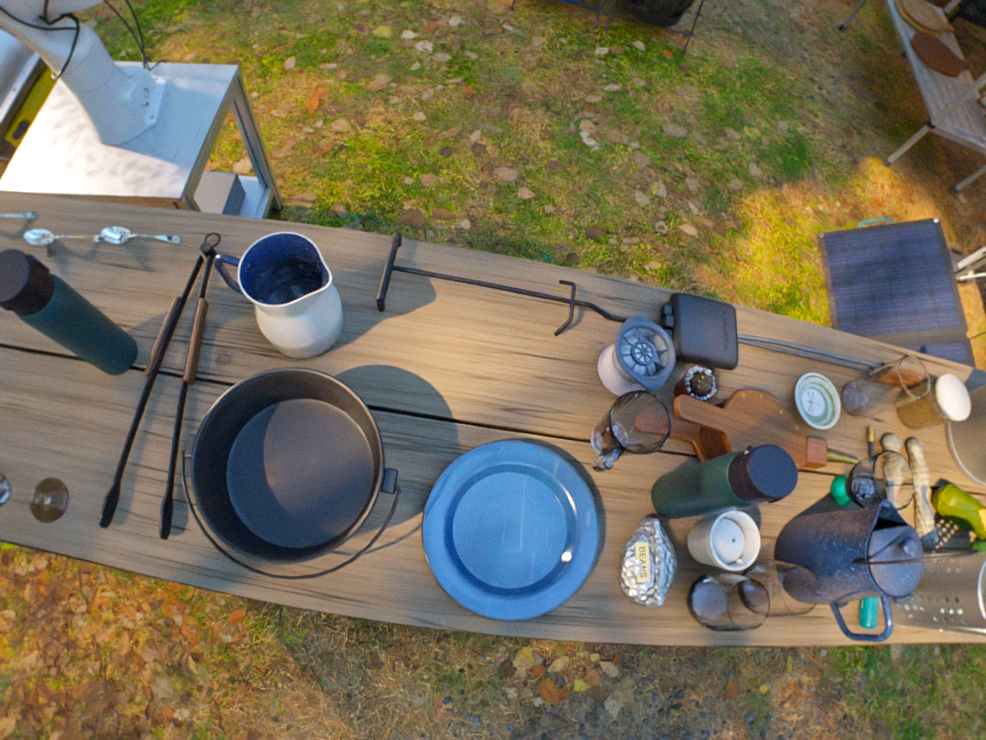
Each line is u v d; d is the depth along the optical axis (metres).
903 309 1.690
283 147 1.699
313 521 0.604
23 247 0.680
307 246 0.599
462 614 0.634
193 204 1.019
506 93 1.925
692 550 0.688
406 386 0.712
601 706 1.323
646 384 0.679
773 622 0.688
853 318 1.787
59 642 1.143
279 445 0.624
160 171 0.966
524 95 1.936
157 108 1.003
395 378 0.712
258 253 0.590
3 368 0.623
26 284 0.435
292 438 0.629
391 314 0.739
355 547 0.639
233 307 0.706
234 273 0.722
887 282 1.750
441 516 0.649
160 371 0.668
